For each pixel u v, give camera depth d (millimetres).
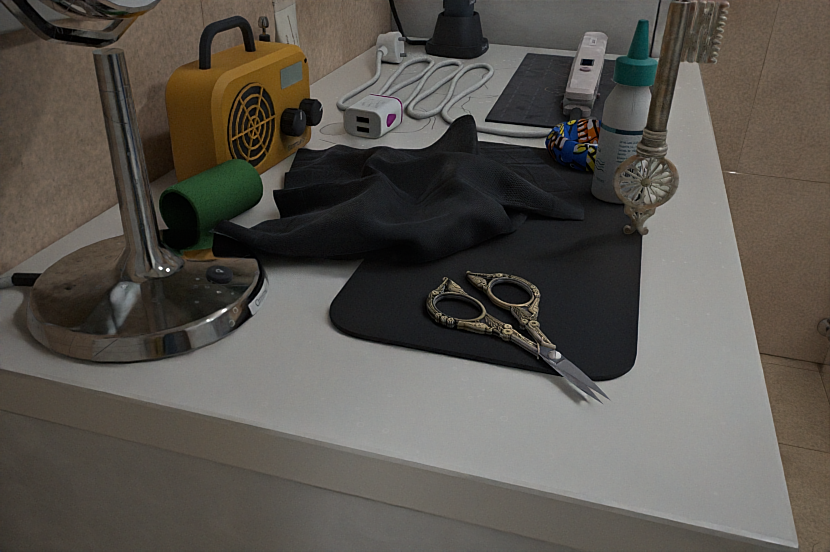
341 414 324
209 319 364
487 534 313
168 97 498
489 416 325
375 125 638
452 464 298
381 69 865
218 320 367
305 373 349
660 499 285
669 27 413
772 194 1607
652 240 483
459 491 300
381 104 649
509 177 495
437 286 417
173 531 377
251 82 521
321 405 329
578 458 303
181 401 329
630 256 455
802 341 1749
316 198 484
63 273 393
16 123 422
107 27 337
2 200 421
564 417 326
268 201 524
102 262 397
